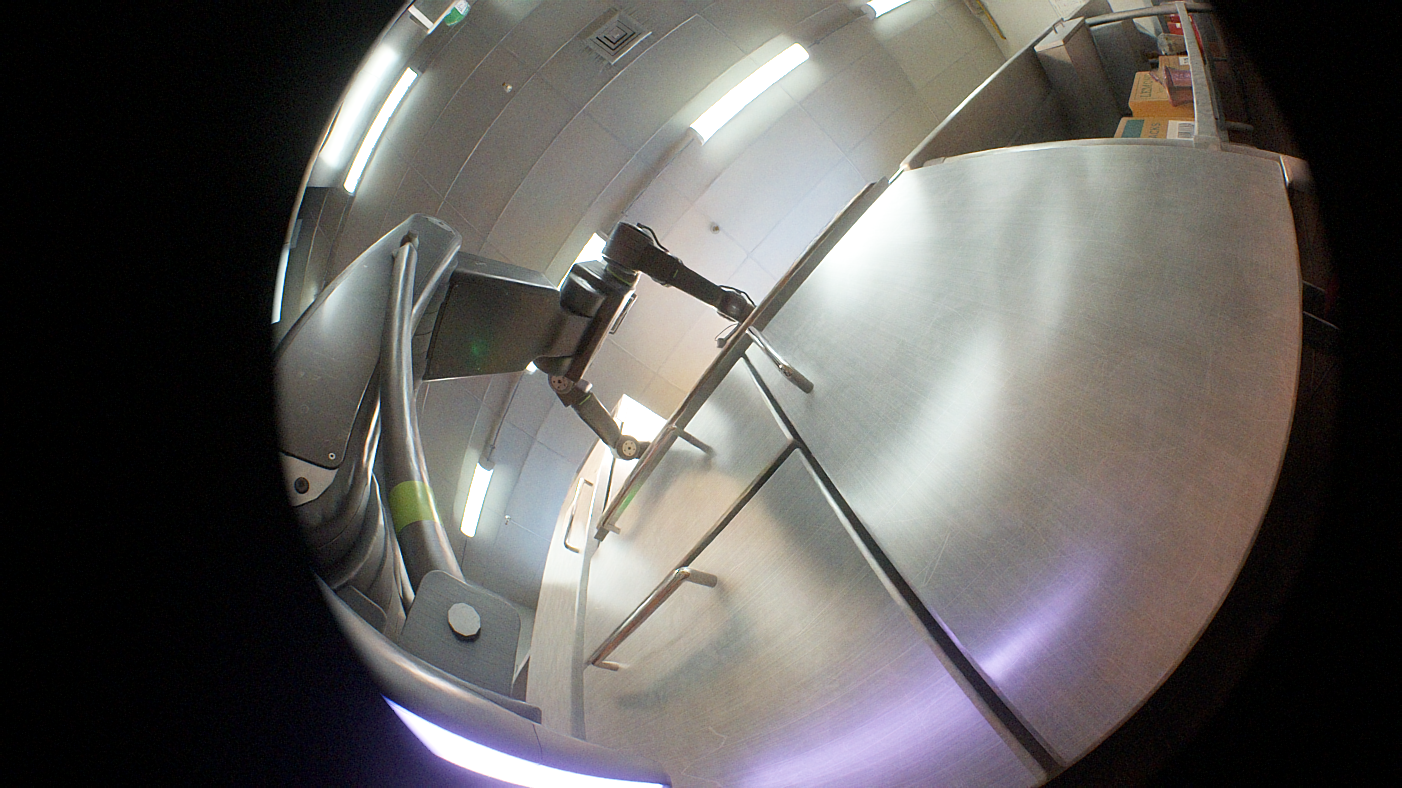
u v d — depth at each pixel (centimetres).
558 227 180.8
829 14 187.3
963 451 21.3
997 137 72.8
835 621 19.4
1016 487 17.0
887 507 23.0
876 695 13.7
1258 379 6.5
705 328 251.7
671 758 15.9
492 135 129.6
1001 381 22.0
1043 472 16.2
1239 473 6.2
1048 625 10.6
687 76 176.1
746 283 252.5
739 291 77.5
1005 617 12.6
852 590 20.3
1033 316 22.6
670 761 15.6
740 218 233.0
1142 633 6.6
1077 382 17.3
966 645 12.9
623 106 167.8
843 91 222.0
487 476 196.1
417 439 7.7
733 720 17.2
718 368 69.2
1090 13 68.3
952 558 17.2
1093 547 11.4
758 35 179.3
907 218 47.7
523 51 110.8
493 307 38.3
